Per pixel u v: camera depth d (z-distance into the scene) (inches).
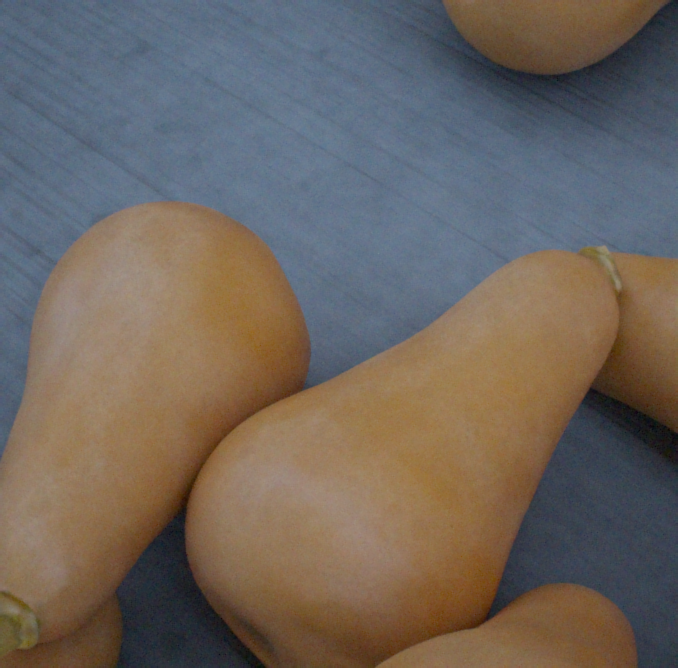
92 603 12.10
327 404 12.47
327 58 18.60
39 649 12.40
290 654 12.24
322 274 16.53
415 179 17.27
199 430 13.01
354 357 15.82
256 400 13.53
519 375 12.91
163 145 17.91
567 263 13.59
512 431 12.72
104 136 18.09
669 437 14.93
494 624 11.49
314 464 11.96
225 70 18.61
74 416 12.53
